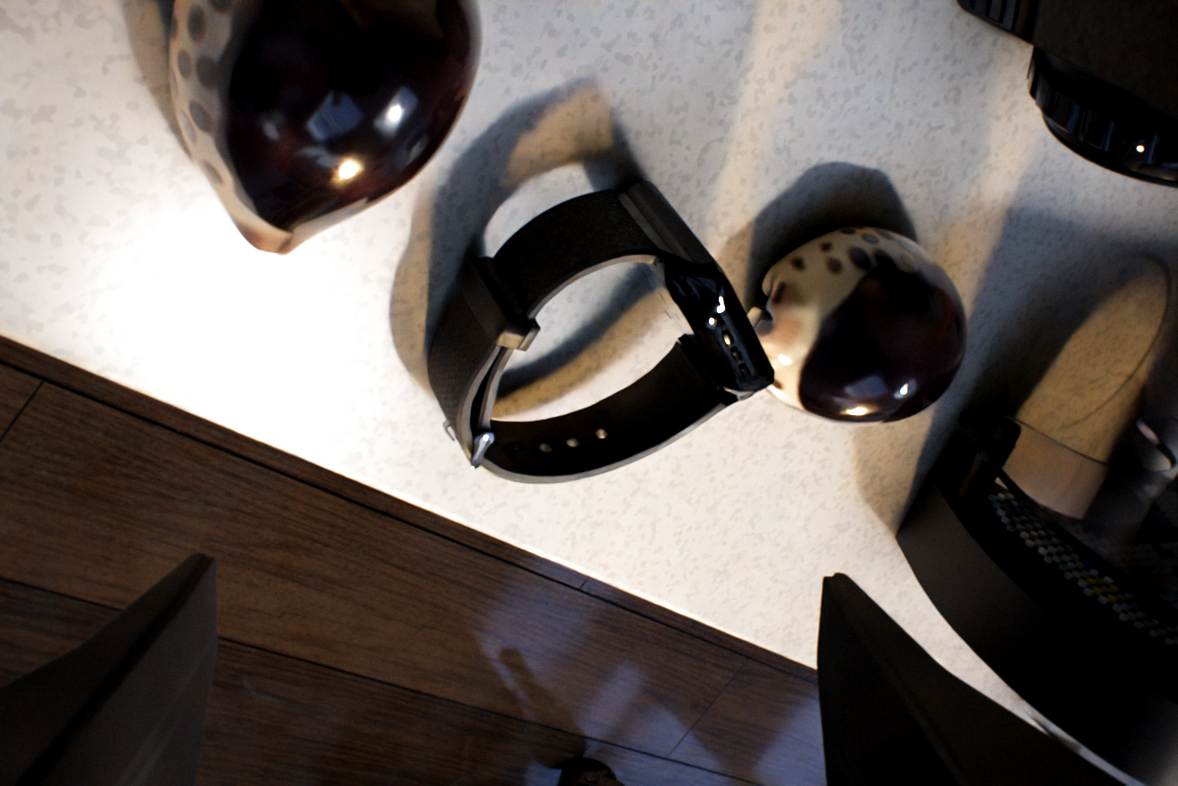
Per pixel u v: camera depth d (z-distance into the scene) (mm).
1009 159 405
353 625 1652
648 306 358
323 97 233
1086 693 402
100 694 134
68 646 1446
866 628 156
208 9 237
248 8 232
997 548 436
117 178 265
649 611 1950
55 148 256
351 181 246
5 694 132
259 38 232
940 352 361
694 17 317
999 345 453
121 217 269
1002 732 133
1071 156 420
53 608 1410
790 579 460
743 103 339
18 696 132
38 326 272
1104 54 322
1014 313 448
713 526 423
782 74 340
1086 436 515
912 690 141
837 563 470
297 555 1547
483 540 1694
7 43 241
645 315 359
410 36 233
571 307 344
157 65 257
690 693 2117
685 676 2085
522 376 348
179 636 155
